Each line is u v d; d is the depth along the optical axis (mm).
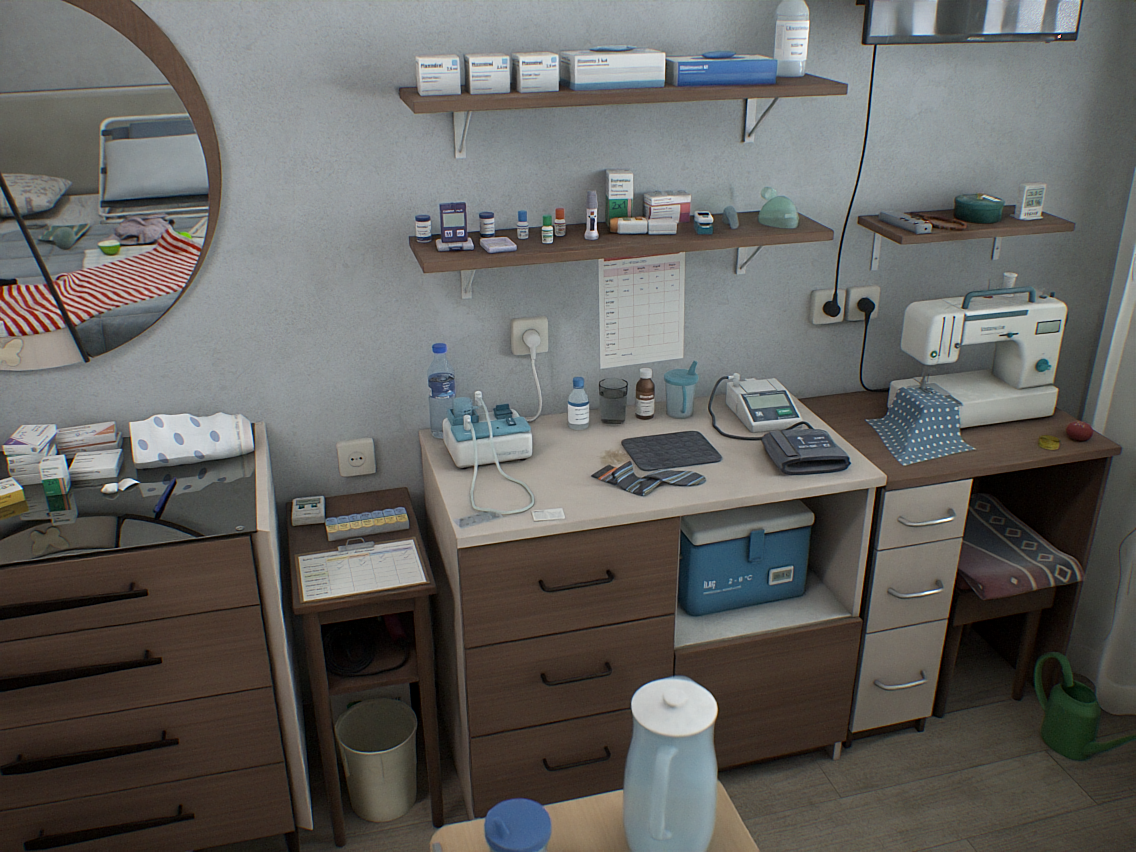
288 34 2071
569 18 2203
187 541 1907
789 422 2446
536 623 2168
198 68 2052
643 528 2145
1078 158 2673
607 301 2483
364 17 2096
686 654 2309
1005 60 2508
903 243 2403
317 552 2237
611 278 2462
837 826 2407
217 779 2125
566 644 2210
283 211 2205
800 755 2618
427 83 2046
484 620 2131
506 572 2099
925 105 2500
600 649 2240
